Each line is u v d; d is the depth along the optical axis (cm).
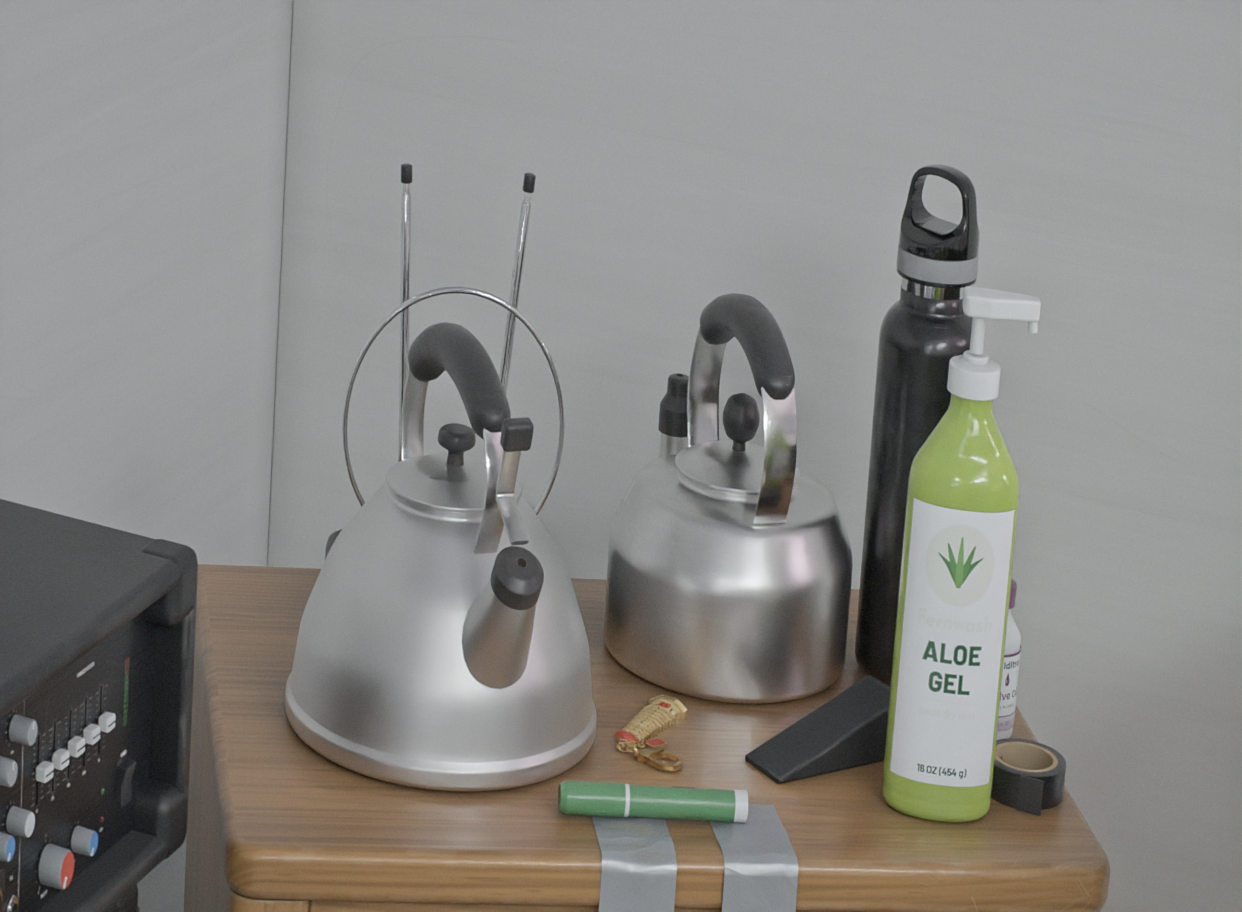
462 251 286.8
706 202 278.5
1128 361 268.7
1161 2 262.8
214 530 287.8
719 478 246.2
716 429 256.0
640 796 225.9
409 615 226.9
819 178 274.8
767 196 276.6
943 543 226.7
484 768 227.1
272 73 286.4
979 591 227.3
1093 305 268.9
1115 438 270.2
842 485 278.8
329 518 295.6
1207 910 274.5
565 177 282.4
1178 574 270.4
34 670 197.3
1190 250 265.4
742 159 276.8
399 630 227.0
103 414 266.3
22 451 254.9
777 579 243.1
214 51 275.8
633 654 246.7
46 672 198.4
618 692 244.6
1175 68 263.3
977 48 268.4
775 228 276.8
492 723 227.1
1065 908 227.5
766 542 243.2
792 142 275.0
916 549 227.6
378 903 220.8
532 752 228.8
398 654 226.8
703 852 223.5
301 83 289.2
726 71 275.9
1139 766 274.3
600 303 283.3
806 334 277.5
